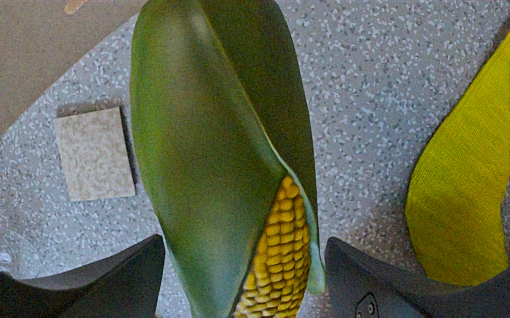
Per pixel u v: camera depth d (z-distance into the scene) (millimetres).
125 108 261
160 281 140
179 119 114
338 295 127
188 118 113
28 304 53
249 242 119
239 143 113
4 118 1202
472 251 273
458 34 239
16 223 289
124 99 259
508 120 245
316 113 258
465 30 238
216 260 122
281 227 123
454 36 240
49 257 295
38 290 57
